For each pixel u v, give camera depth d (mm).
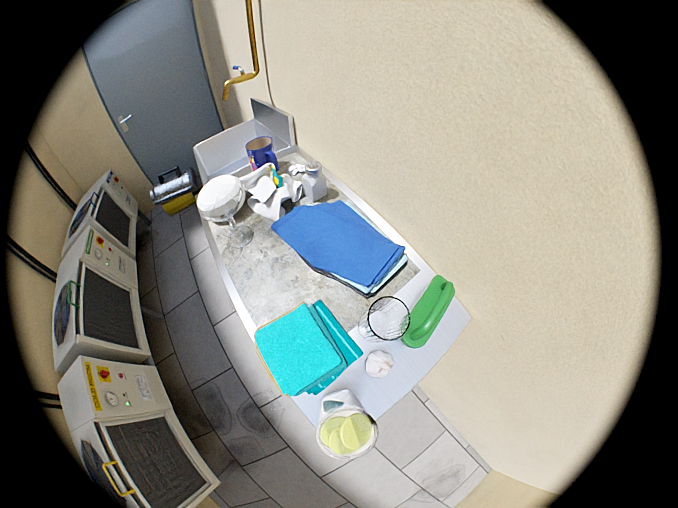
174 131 1202
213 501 408
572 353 129
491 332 319
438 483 561
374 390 295
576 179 85
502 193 193
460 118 183
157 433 377
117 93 489
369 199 479
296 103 467
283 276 394
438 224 334
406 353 327
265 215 458
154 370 625
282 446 755
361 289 363
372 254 390
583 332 110
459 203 269
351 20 167
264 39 340
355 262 384
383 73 222
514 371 277
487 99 134
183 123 1212
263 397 902
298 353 310
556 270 151
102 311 472
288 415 860
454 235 313
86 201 606
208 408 816
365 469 685
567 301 140
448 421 811
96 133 551
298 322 337
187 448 439
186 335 1027
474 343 385
